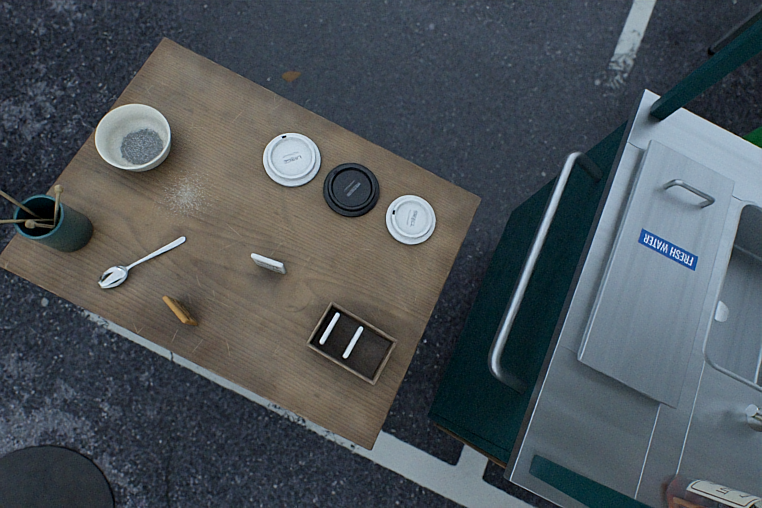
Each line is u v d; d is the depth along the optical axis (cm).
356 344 73.1
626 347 80.2
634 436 79.1
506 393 97.1
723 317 102.9
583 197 107.8
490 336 125.1
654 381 79.4
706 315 86.5
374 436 70.6
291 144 79.1
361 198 78.4
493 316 131.0
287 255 75.5
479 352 127.7
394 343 70.4
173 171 76.3
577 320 82.8
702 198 89.8
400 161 82.3
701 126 97.0
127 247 72.4
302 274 75.1
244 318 72.2
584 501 59.0
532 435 76.8
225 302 72.4
